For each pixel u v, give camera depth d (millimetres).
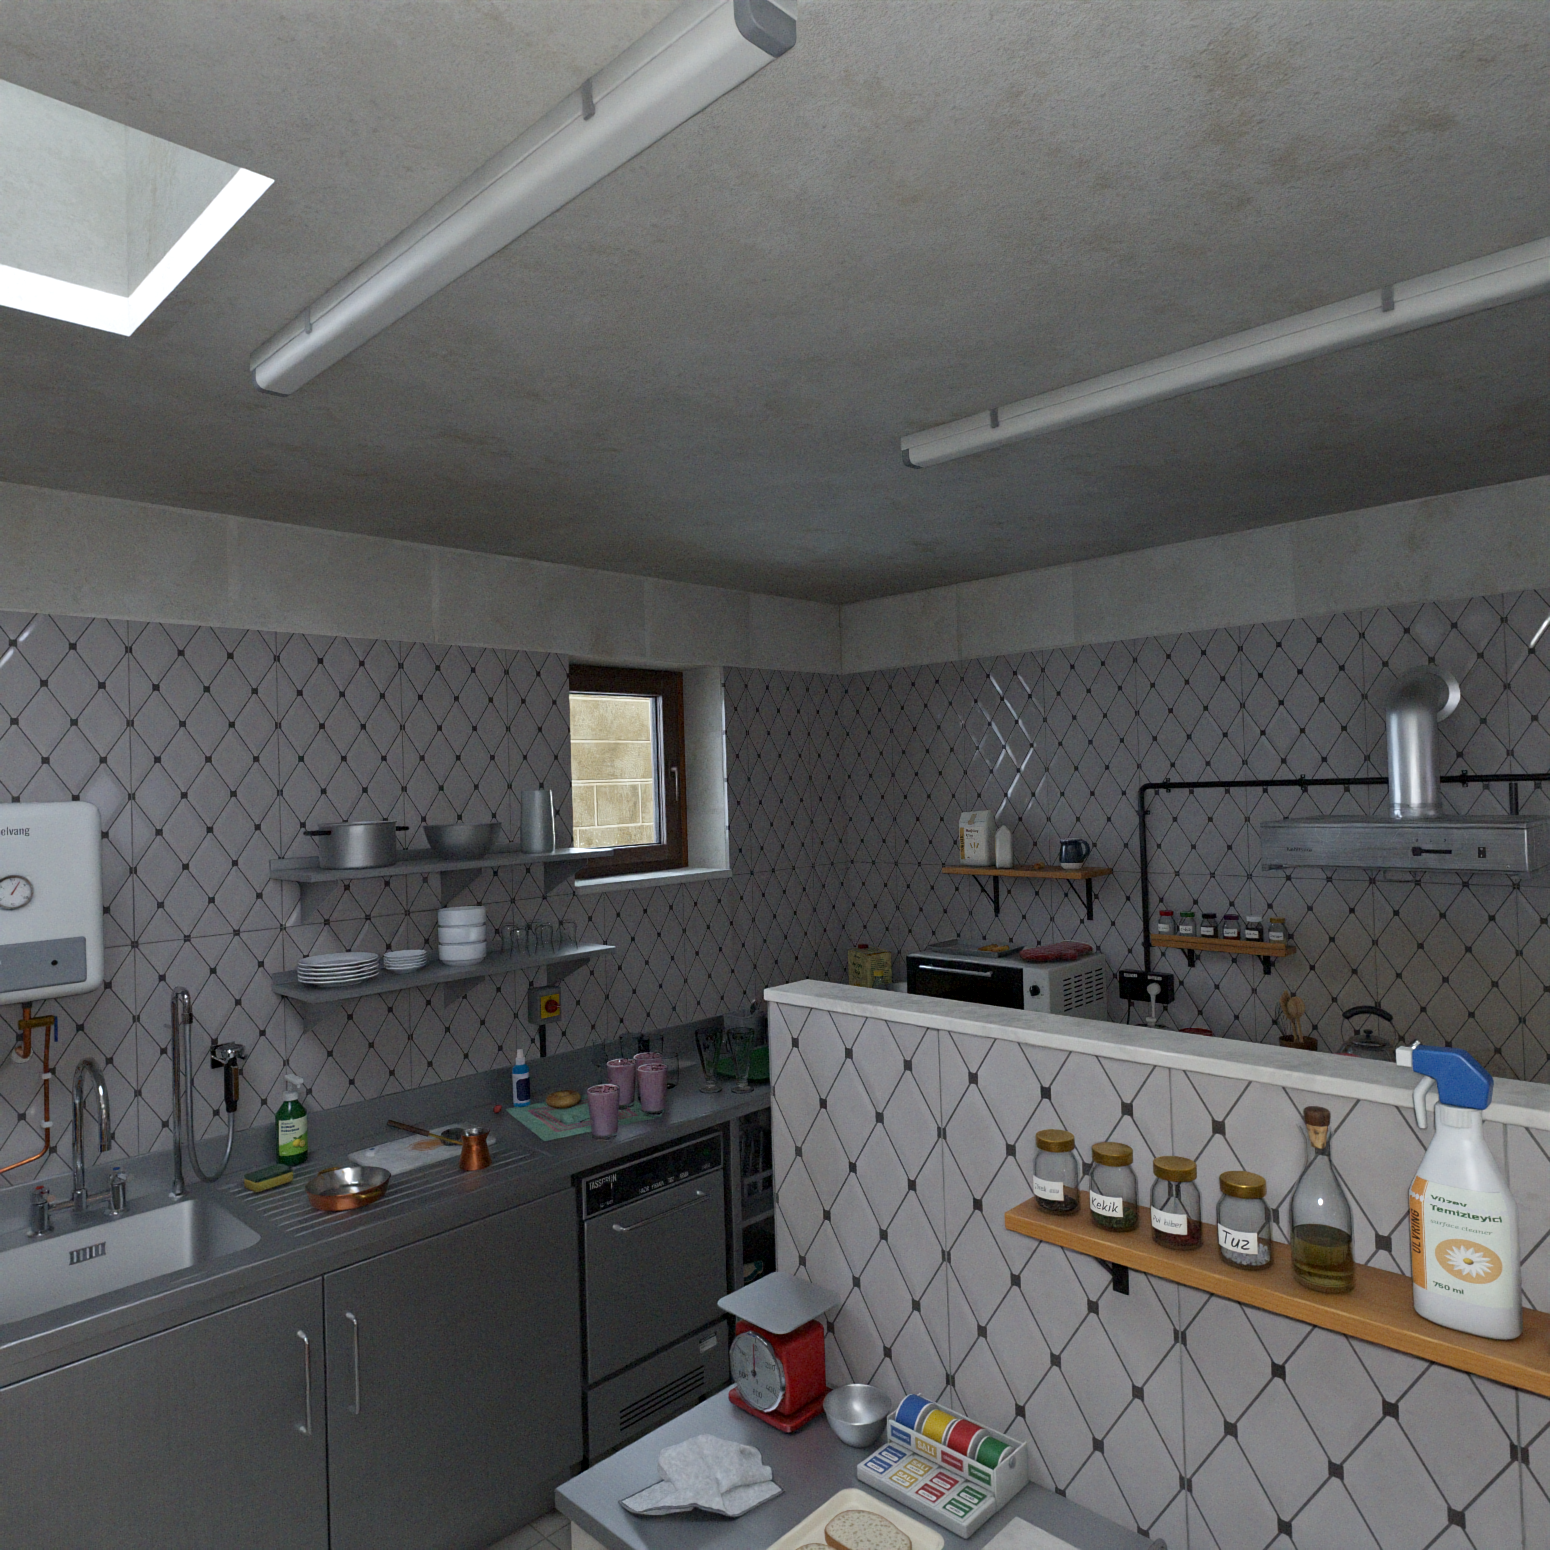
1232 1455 1282
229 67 1095
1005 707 3983
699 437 2306
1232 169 1340
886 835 4381
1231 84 1174
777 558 3576
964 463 2561
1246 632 3370
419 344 1783
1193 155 1307
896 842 4345
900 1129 1627
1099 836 3725
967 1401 1546
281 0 1005
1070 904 3805
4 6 1001
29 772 2463
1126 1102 1372
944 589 4185
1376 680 3114
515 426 2199
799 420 2219
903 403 2138
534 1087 3373
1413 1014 3055
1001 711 3996
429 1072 3139
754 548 3412
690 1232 3052
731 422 2217
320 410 2073
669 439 2313
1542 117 1253
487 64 1103
